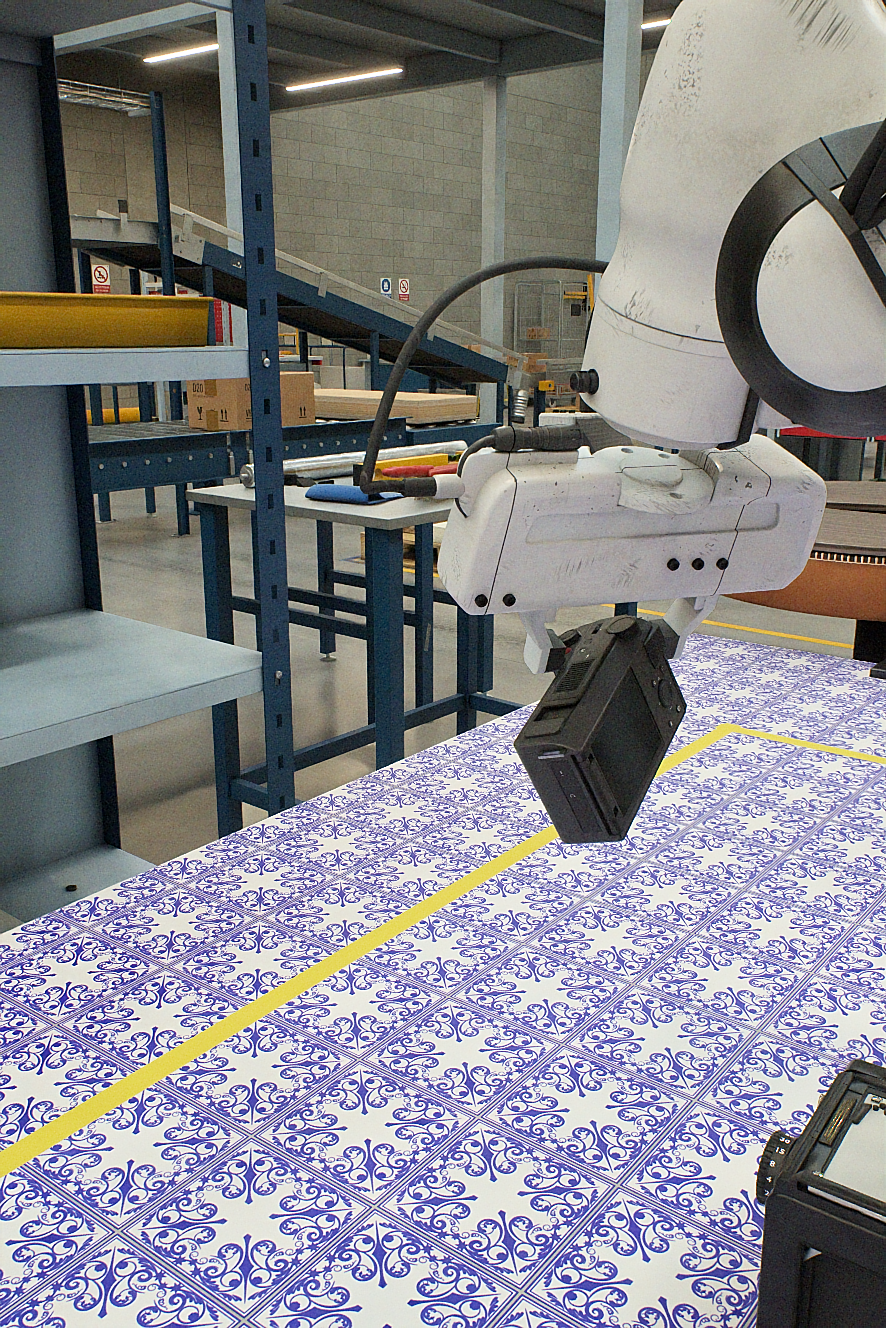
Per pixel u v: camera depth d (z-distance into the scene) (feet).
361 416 11.987
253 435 4.145
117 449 8.921
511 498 1.801
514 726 4.335
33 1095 2.272
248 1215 1.968
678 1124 2.189
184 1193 2.018
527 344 59.276
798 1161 1.522
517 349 58.743
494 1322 1.762
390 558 6.996
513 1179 2.049
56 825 5.358
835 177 1.261
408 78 39.153
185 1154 2.111
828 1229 1.450
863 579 5.202
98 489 8.859
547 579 1.914
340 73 37.940
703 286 1.647
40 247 4.815
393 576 7.044
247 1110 2.226
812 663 5.145
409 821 3.507
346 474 8.695
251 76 3.877
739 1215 1.971
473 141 53.668
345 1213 1.972
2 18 4.321
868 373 1.299
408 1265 1.865
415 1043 2.430
